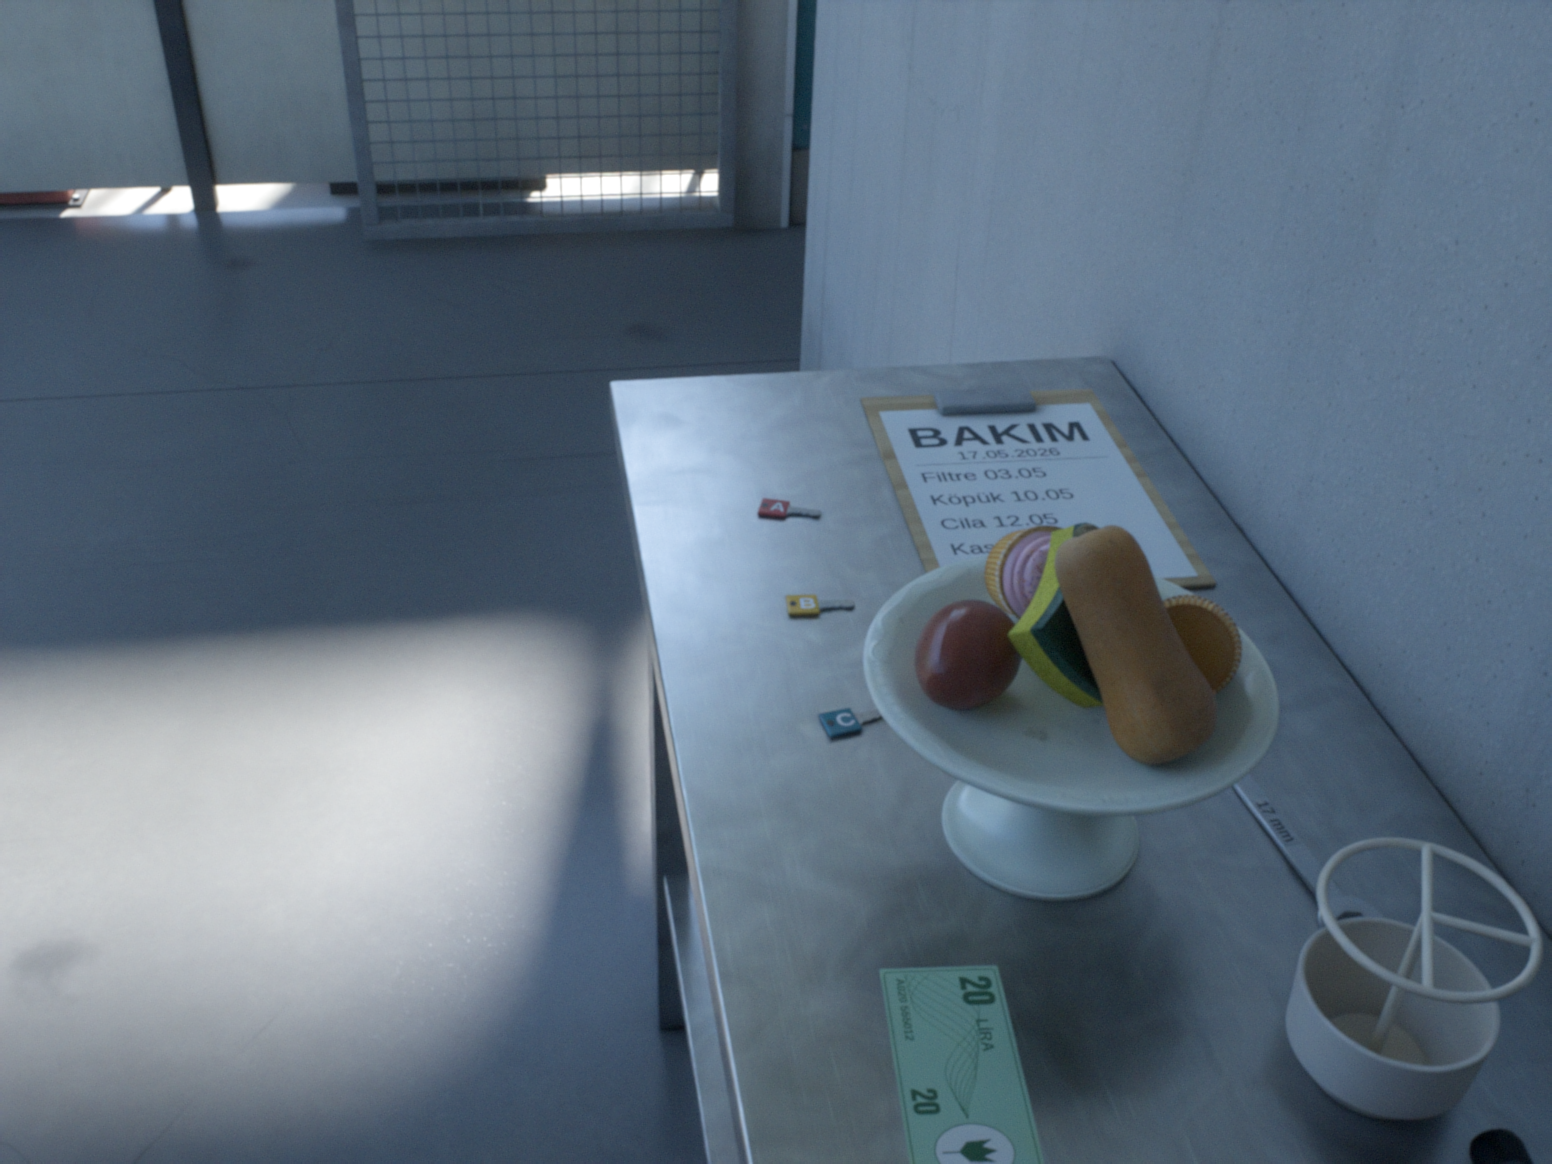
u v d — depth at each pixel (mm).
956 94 1968
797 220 4031
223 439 3037
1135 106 1421
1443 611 998
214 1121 1773
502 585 2662
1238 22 1214
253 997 1920
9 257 3710
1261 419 1223
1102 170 1509
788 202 3981
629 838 2169
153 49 3755
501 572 2694
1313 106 1112
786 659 1101
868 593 1171
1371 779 1016
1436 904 925
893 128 2293
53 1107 1781
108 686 2405
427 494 2895
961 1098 800
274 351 3353
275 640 2514
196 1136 1756
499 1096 1813
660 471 1308
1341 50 1070
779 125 3859
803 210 4018
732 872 928
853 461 1332
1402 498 1035
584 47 3931
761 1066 813
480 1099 1809
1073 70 1566
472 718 2370
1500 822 954
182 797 2207
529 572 2697
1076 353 1615
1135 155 1428
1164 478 1326
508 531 2801
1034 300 1732
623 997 1939
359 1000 1921
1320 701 1081
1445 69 954
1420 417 1008
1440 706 1009
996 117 1817
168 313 3489
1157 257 1397
